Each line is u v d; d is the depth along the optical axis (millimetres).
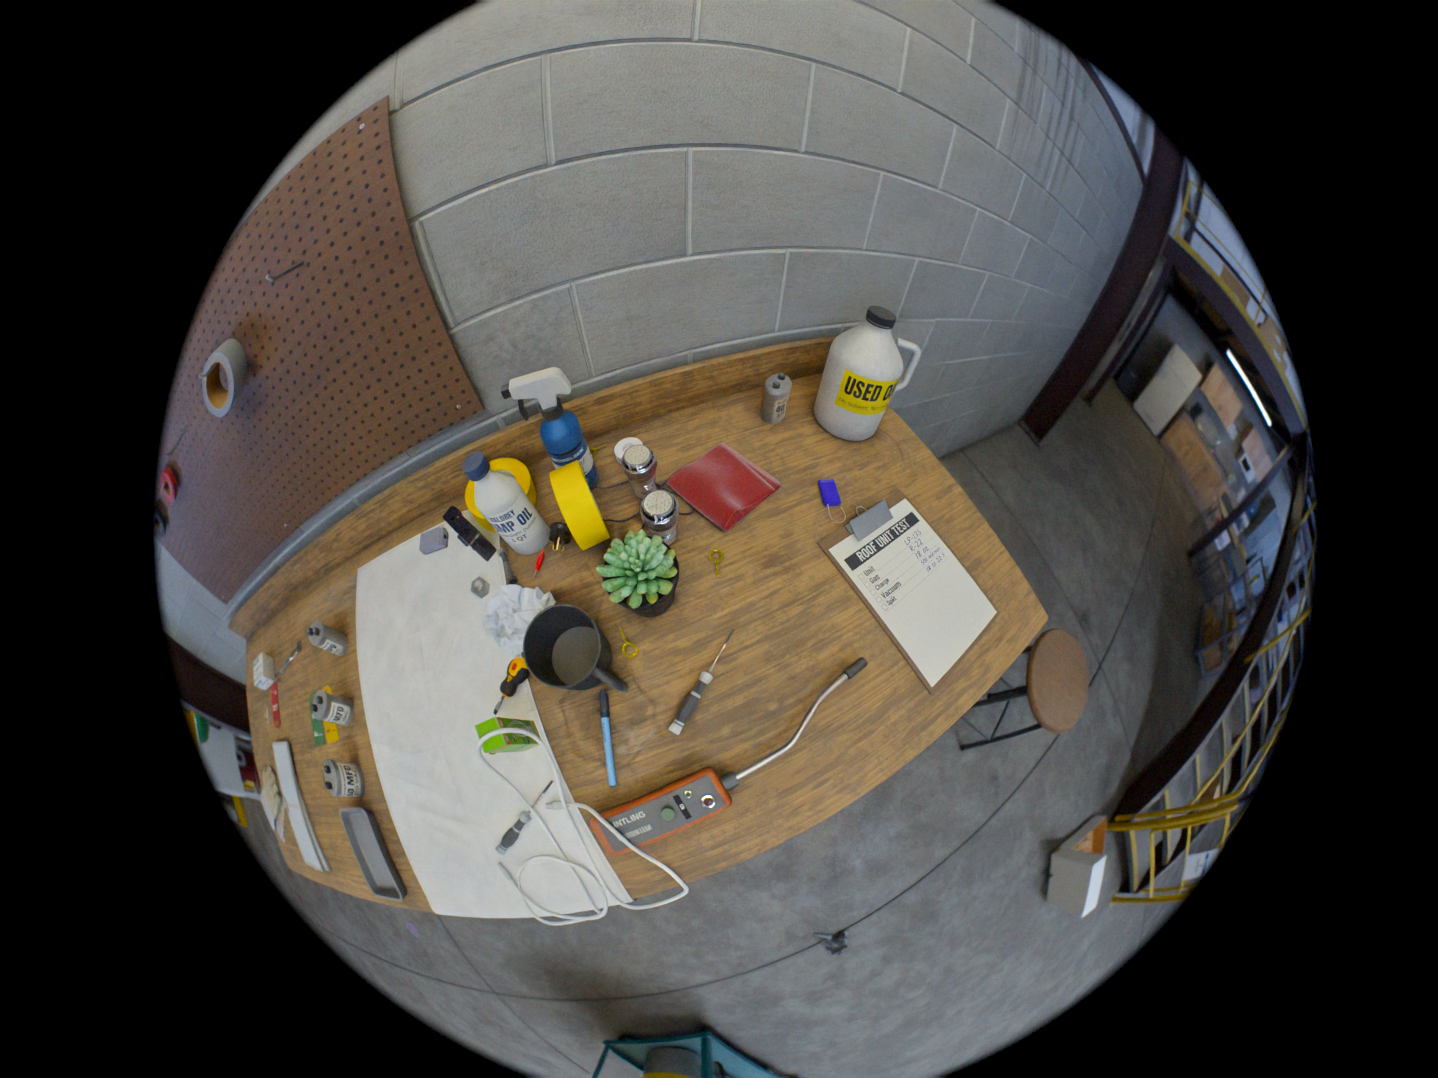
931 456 735
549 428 488
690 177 377
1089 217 571
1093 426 2593
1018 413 2124
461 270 327
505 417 581
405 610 478
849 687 487
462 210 253
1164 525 2000
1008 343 1204
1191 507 2341
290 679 319
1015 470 2019
